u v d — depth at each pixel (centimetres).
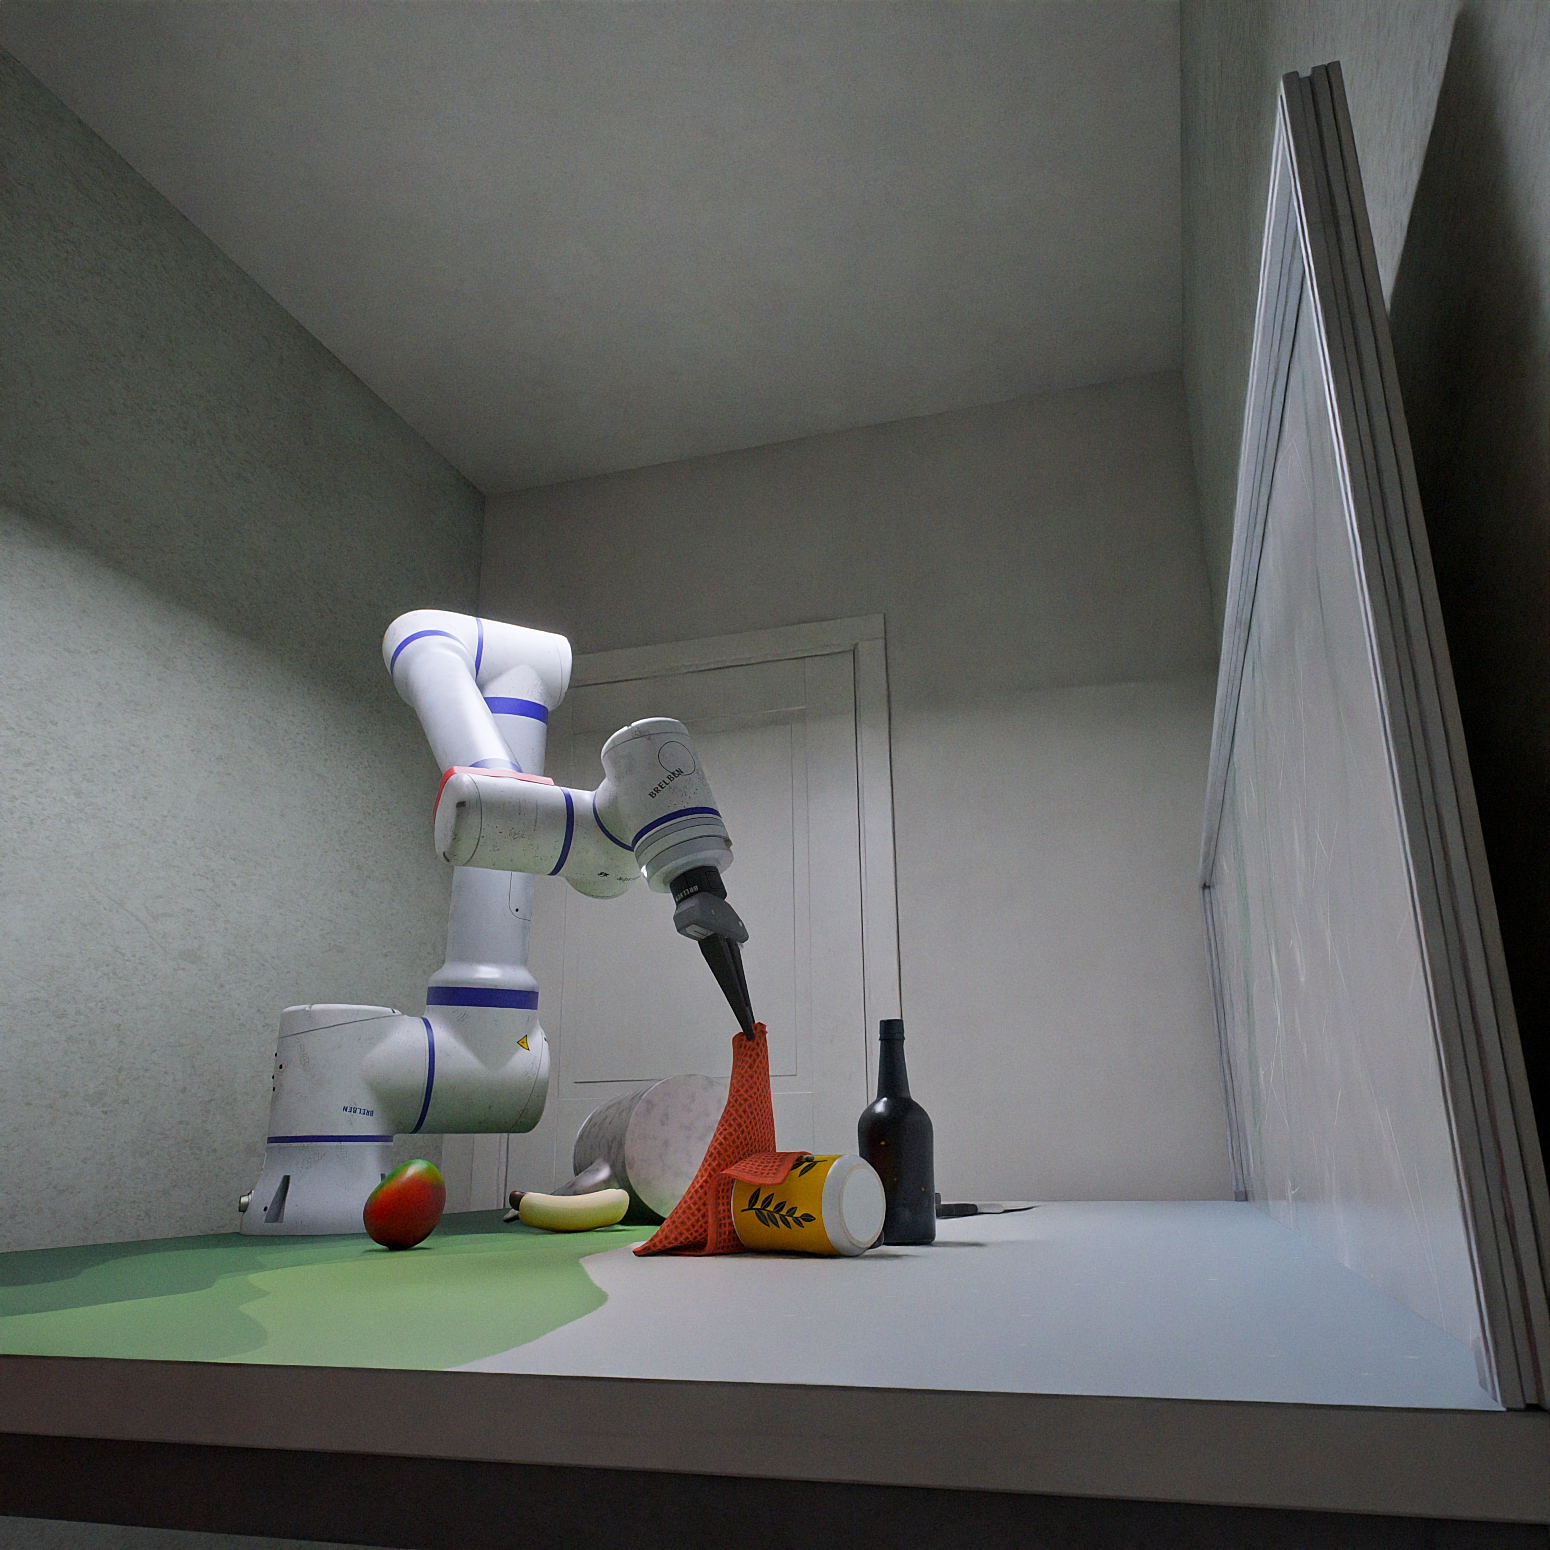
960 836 259.5
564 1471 51.1
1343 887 76.8
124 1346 61.0
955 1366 52.0
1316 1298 73.7
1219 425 193.9
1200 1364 51.6
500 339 261.5
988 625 270.8
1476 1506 41.3
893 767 268.2
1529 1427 41.5
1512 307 50.3
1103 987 242.4
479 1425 51.6
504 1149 270.4
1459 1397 44.1
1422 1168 61.2
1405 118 63.9
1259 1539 43.6
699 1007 266.7
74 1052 185.7
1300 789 92.0
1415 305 65.8
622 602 301.1
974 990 249.7
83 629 195.1
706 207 225.9
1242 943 163.6
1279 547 90.4
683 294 248.6
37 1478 57.9
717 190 222.0
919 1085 247.7
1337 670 71.3
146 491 210.6
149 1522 55.7
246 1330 66.2
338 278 242.8
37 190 195.0
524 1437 50.9
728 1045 262.4
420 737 282.8
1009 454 280.9
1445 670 49.0
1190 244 214.5
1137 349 267.6
